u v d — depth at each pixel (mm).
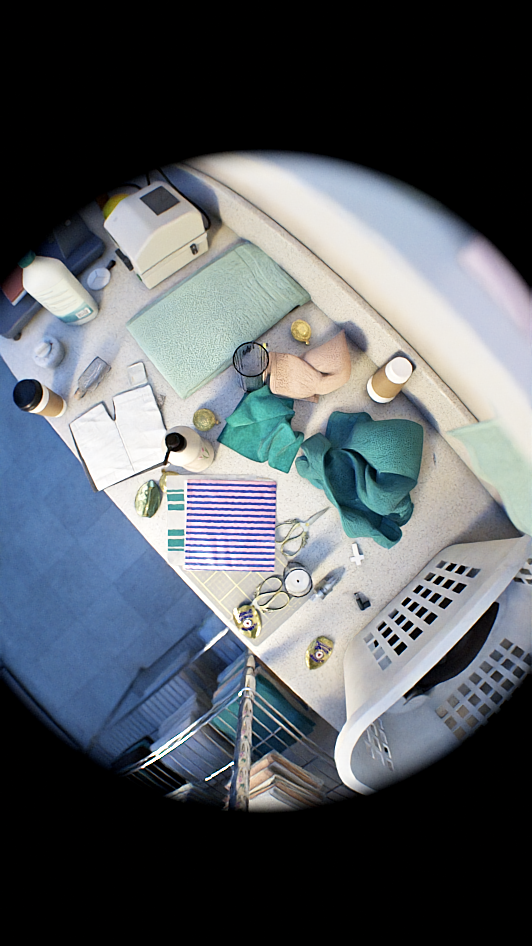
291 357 575
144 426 592
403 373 496
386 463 520
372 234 99
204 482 591
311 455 539
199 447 475
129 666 1458
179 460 469
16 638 1459
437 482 597
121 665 1458
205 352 584
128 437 591
